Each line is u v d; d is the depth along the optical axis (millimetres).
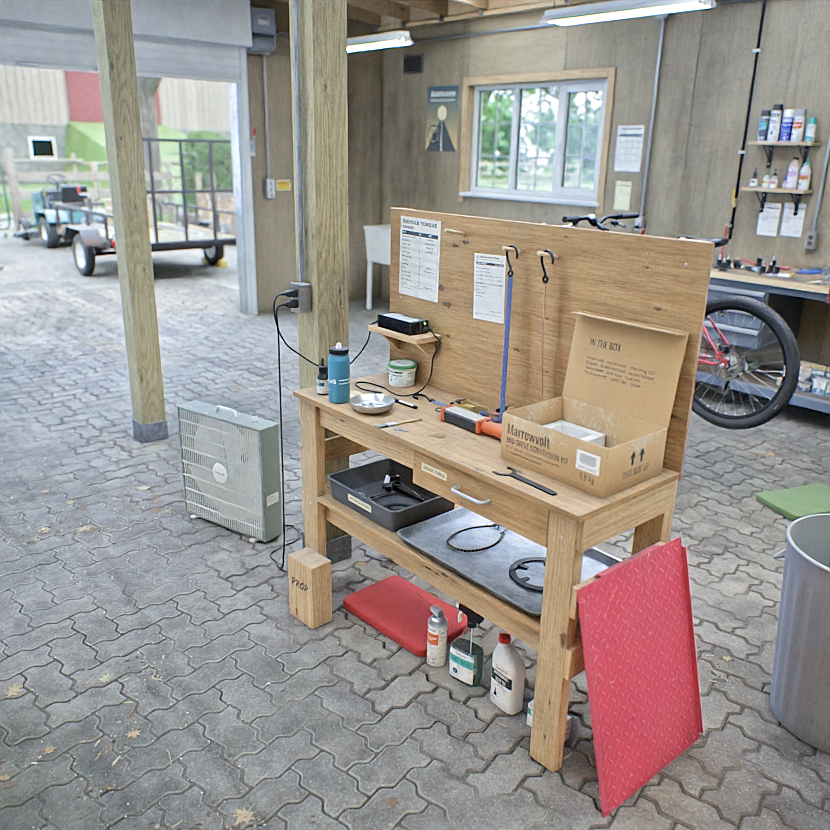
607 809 2021
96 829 1969
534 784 2140
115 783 2111
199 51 6887
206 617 2859
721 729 2371
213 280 9885
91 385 5533
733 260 5464
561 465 2074
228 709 2397
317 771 2167
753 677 2600
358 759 2213
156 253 12144
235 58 7117
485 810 2053
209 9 6726
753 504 3888
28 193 13697
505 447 2221
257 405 5191
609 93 6248
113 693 2454
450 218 2653
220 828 1981
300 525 3566
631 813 2054
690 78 5734
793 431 4934
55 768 2156
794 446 4679
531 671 2604
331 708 2411
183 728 2322
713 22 5529
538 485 2051
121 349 6505
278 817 2024
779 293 4930
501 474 2116
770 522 3702
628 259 2158
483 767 2199
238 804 2053
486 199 7483
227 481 3418
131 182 4076
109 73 3873
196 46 6862
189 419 3543
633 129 6161
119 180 4035
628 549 3420
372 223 8670
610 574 2032
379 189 8613
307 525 2959
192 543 3384
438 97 7698
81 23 6118
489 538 2585
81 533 3447
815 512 3734
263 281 7974
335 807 2050
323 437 2812
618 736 2068
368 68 8128
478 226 2562
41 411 4982
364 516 2721
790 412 5300
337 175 2777
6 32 5920
